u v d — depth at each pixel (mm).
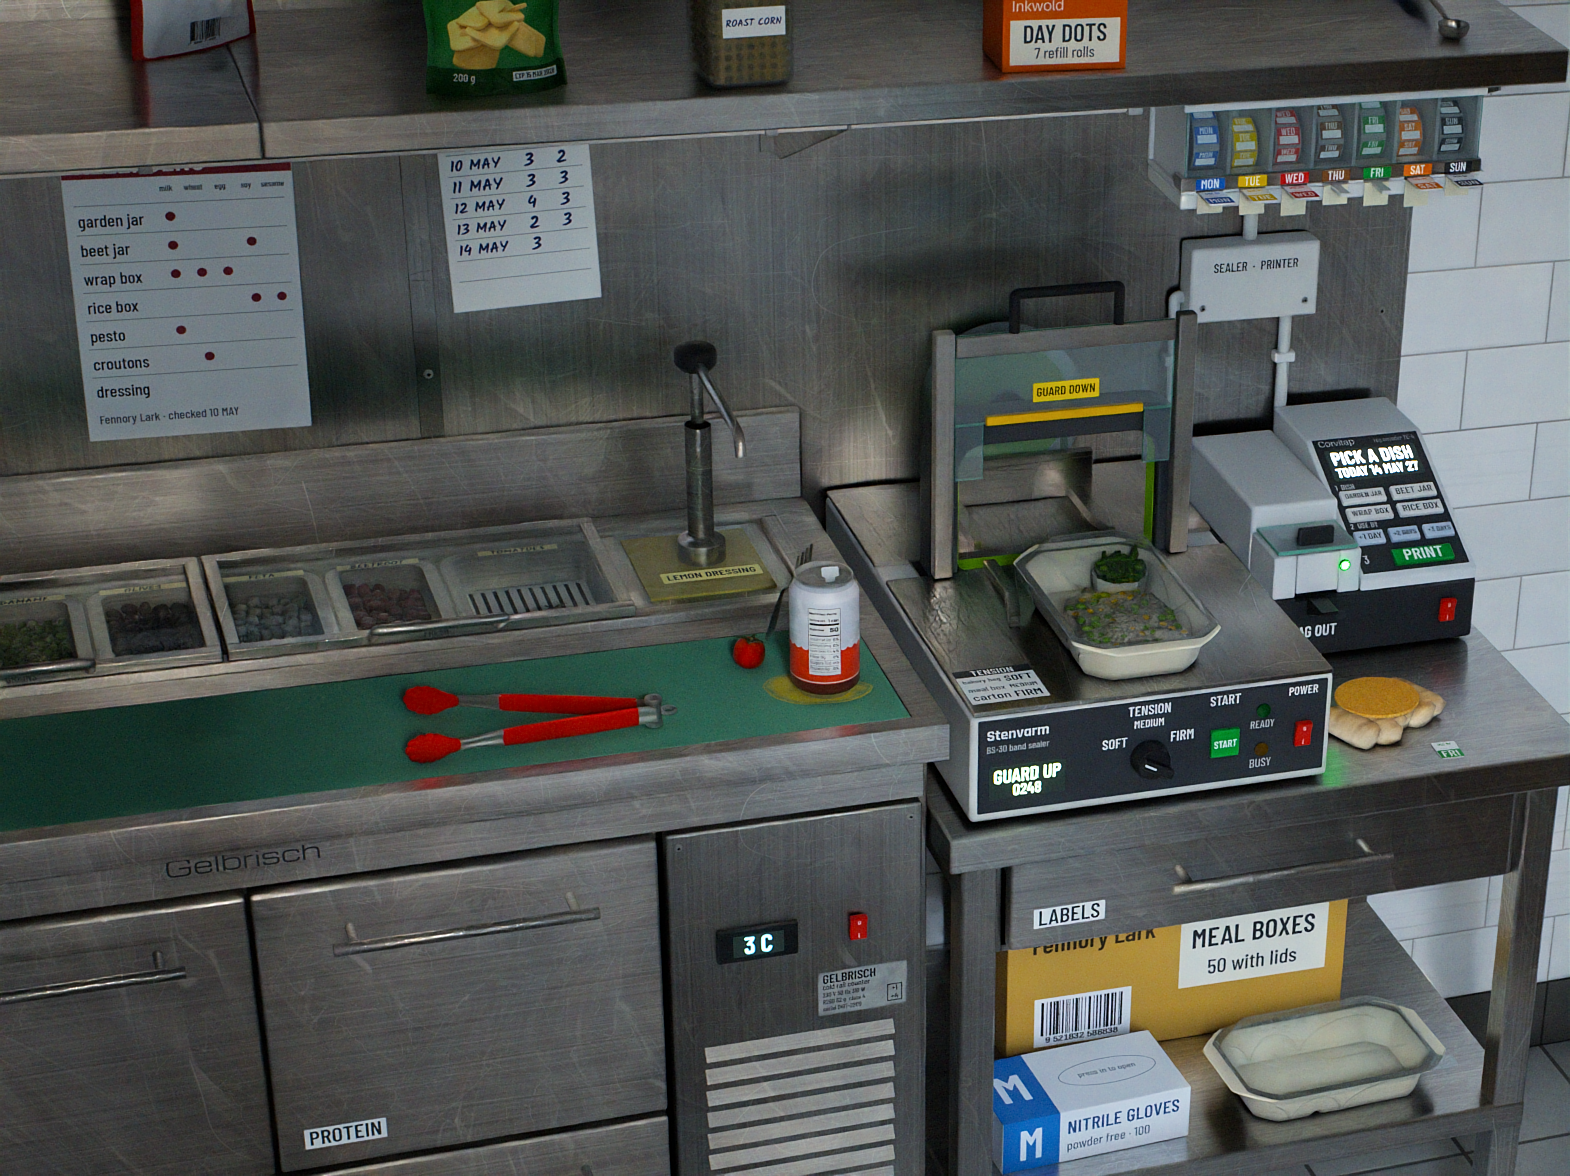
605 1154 3309
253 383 3322
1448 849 3531
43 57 2979
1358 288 3758
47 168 2823
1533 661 4121
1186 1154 3617
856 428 3604
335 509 3404
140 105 2886
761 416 3535
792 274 3488
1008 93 3123
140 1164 3113
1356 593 3615
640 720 3119
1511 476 3972
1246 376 3759
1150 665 3282
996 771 3242
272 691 3142
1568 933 4364
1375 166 3314
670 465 3522
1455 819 3514
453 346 3386
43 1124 3054
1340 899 3509
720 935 3240
